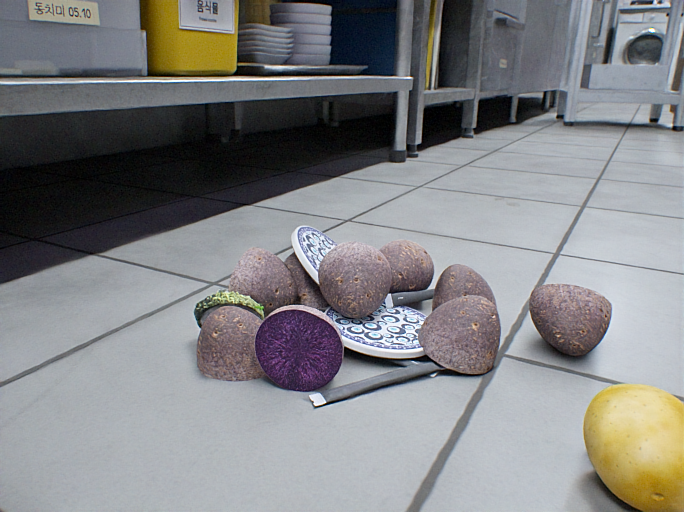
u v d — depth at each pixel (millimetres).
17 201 907
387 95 1411
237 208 890
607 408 298
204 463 319
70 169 1186
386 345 423
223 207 895
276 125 1997
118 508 286
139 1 754
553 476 314
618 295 573
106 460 320
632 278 621
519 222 841
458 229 798
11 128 1166
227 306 413
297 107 2095
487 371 421
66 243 702
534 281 606
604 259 682
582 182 1157
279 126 2014
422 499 296
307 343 383
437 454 331
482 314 411
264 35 1006
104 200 925
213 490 299
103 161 1291
